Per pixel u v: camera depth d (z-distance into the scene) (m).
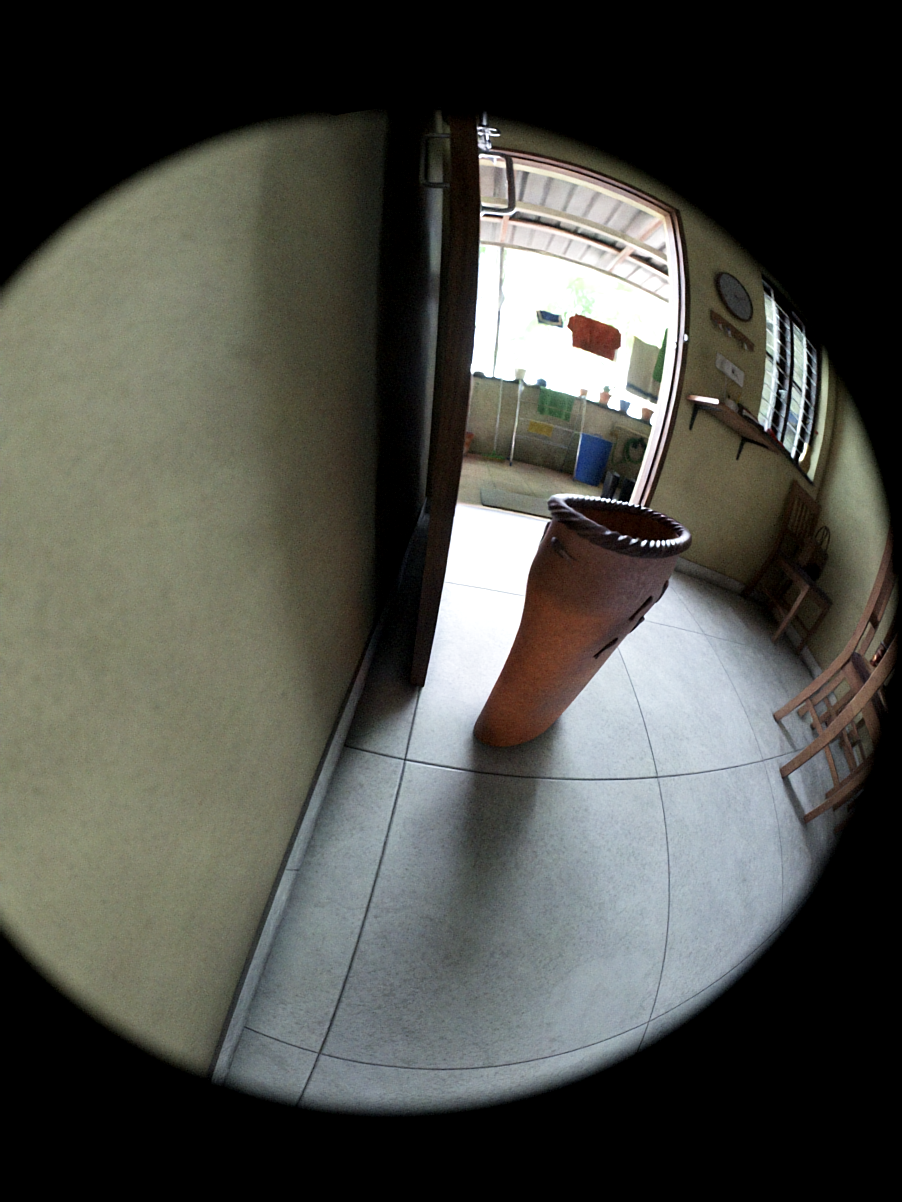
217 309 0.084
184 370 0.089
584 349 1.643
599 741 0.510
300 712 0.321
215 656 0.168
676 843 0.287
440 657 0.702
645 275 0.857
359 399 0.314
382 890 0.321
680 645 0.730
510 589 0.931
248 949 0.175
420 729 0.555
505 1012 0.124
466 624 0.795
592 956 0.171
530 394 2.347
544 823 0.394
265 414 0.162
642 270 0.810
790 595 0.740
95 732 0.080
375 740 0.534
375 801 0.441
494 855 0.361
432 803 0.440
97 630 0.083
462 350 0.233
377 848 0.377
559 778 0.459
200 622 0.151
